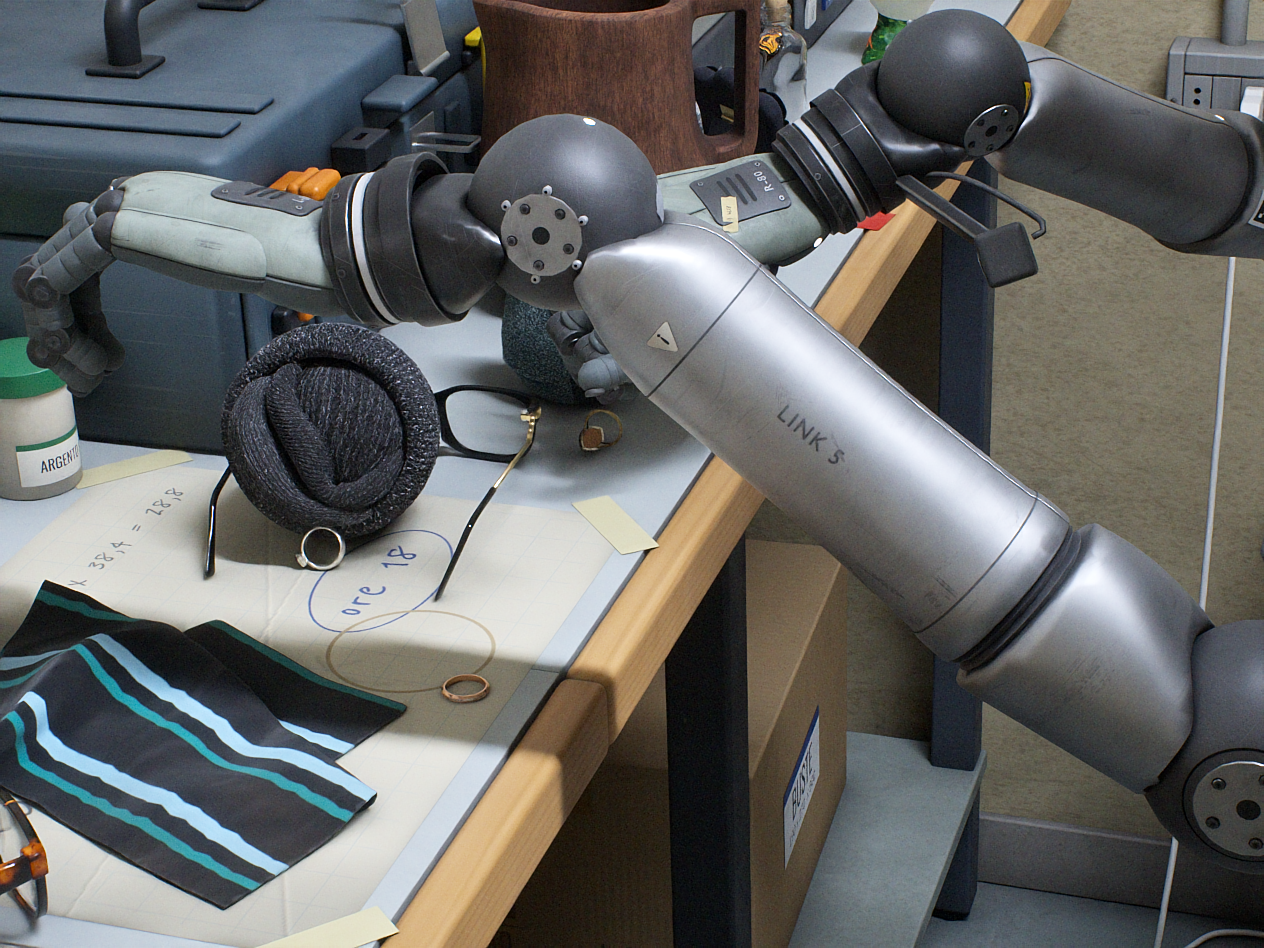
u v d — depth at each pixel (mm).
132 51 1368
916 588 967
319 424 1189
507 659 1116
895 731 2489
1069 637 953
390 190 974
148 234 985
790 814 2097
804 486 965
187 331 1285
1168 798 967
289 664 1108
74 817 1012
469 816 1011
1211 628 1005
